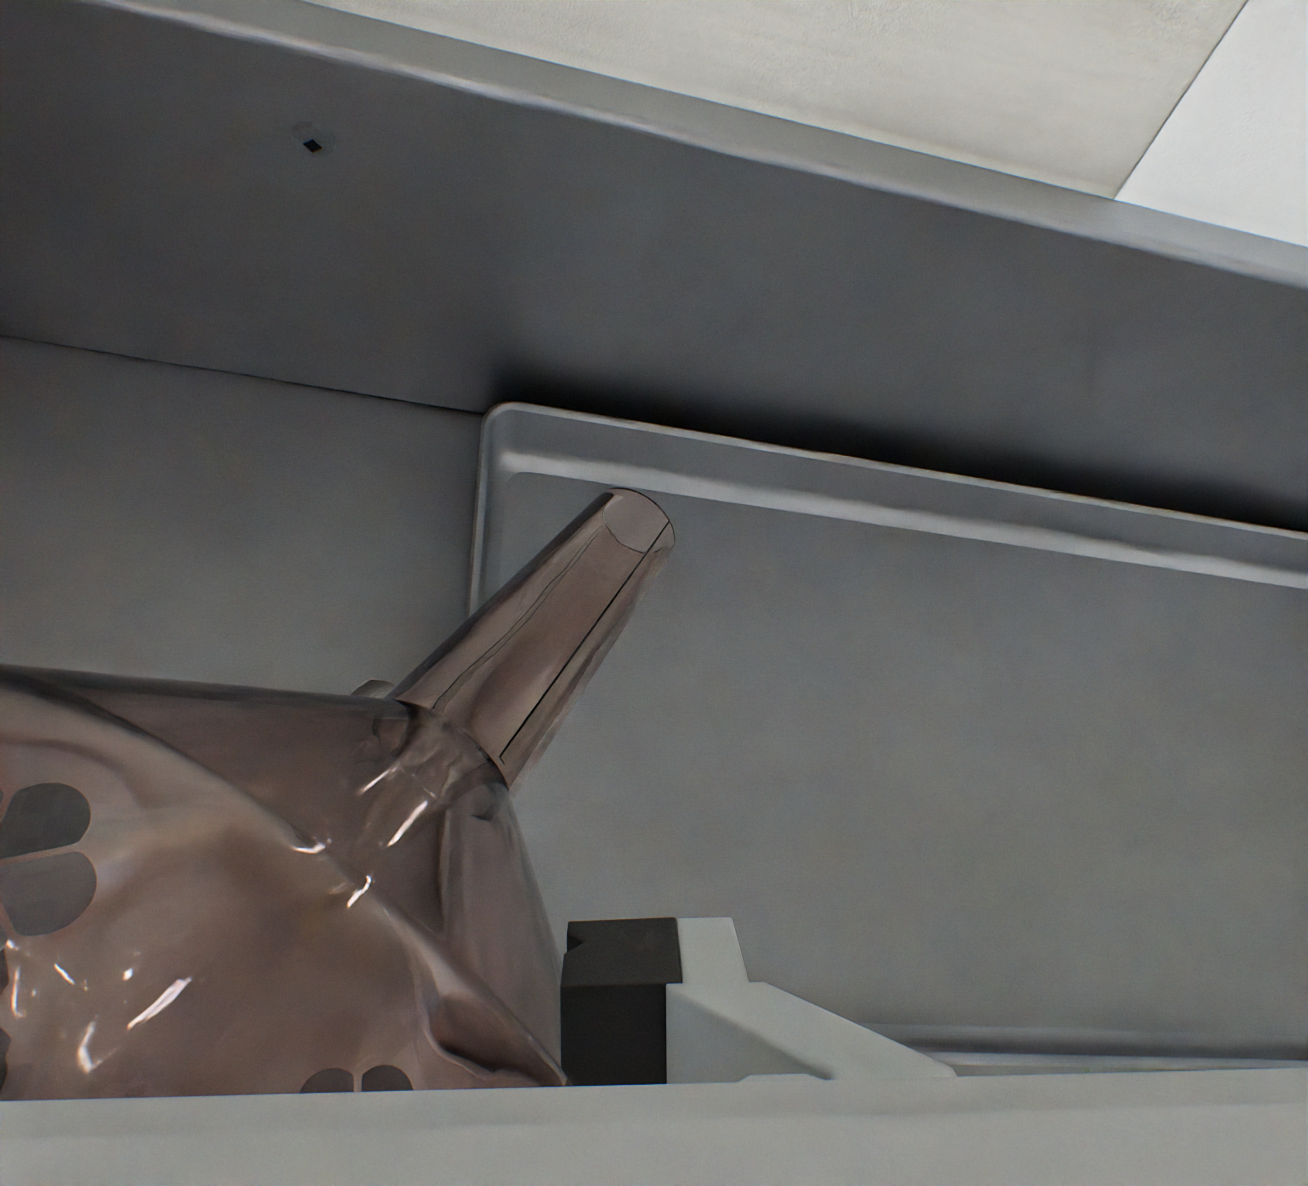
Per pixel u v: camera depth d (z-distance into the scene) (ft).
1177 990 1.187
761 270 0.994
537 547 1.161
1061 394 1.163
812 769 1.159
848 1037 0.257
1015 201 0.933
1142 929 1.201
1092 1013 1.151
